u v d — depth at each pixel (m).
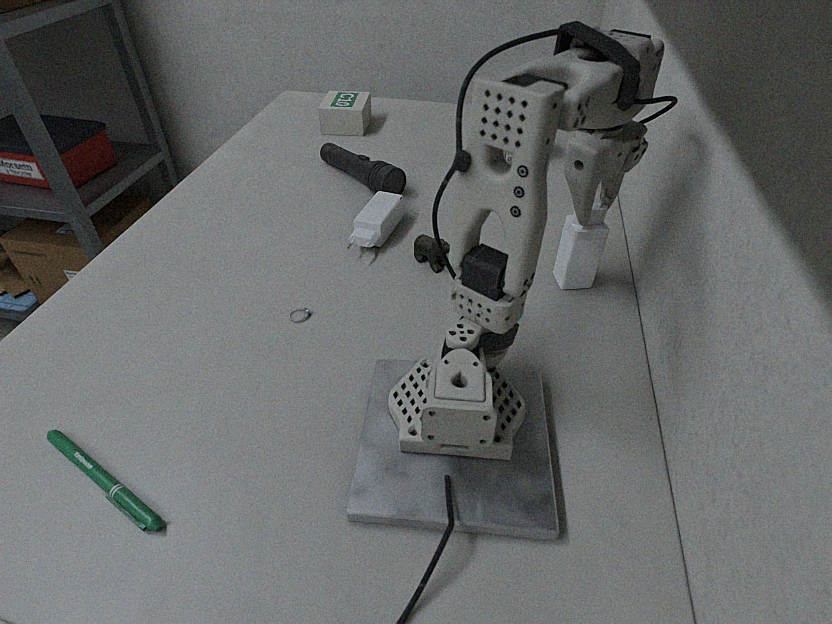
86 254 1.376
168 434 0.427
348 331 0.518
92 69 1.508
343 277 0.584
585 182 0.452
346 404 0.450
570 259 0.539
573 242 0.525
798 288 0.266
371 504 0.366
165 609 0.328
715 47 0.433
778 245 0.291
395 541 0.361
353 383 0.468
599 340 0.509
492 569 0.347
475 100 0.304
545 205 0.328
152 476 0.398
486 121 0.311
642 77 0.377
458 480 0.380
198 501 0.383
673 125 0.519
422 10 1.227
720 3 0.436
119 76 1.505
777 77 0.320
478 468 0.388
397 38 1.279
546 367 0.482
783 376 0.269
